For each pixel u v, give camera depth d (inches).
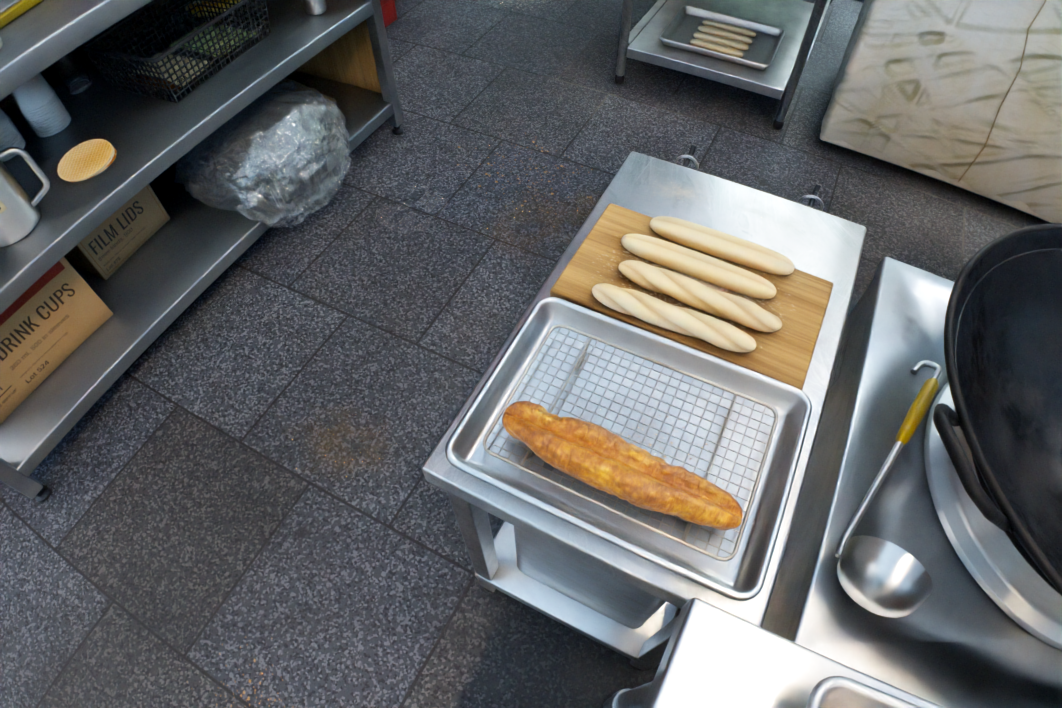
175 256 55.56
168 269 54.60
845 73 62.70
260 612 41.54
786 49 75.40
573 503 21.93
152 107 48.85
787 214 30.89
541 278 59.61
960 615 21.61
